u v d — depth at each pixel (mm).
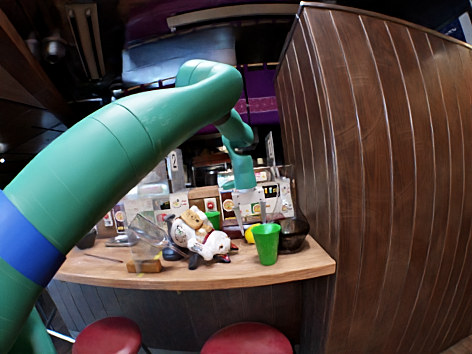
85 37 951
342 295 481
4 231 69
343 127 421
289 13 1130
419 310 494
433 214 443
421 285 478
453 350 514
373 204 444
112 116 146
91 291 894
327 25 382
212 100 249
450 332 523
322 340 555
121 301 891
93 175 128
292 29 494
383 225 451
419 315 498
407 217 446
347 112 415
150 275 510
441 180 427
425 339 521
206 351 501
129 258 637
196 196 857
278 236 506
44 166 100
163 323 901
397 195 438
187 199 859
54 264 101
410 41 370
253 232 503
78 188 118
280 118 945
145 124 166
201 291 861
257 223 745
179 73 279
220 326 890
